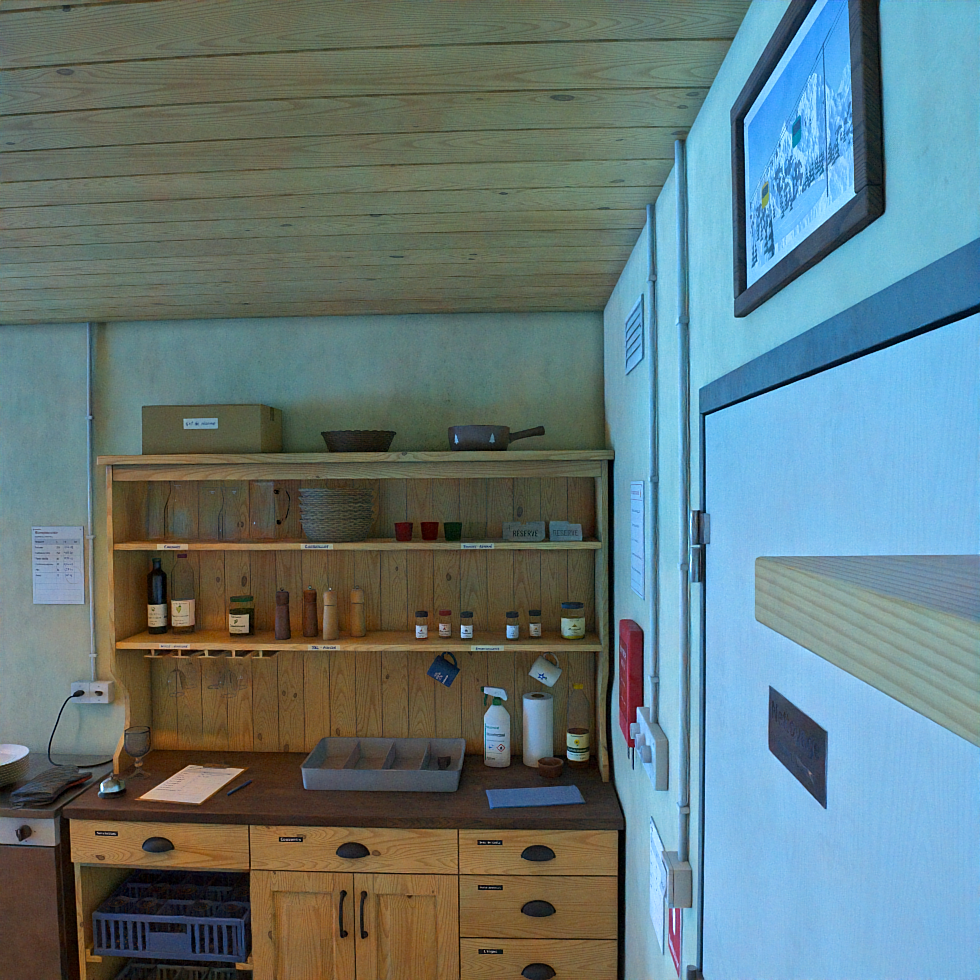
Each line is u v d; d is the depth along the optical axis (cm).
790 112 83.7
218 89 118.9
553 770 256.7
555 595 278.5
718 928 116.9
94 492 286.8
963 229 51.8
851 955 68.9
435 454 251.5
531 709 267.4
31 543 288.2
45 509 287.7
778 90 87.4
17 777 252.5
